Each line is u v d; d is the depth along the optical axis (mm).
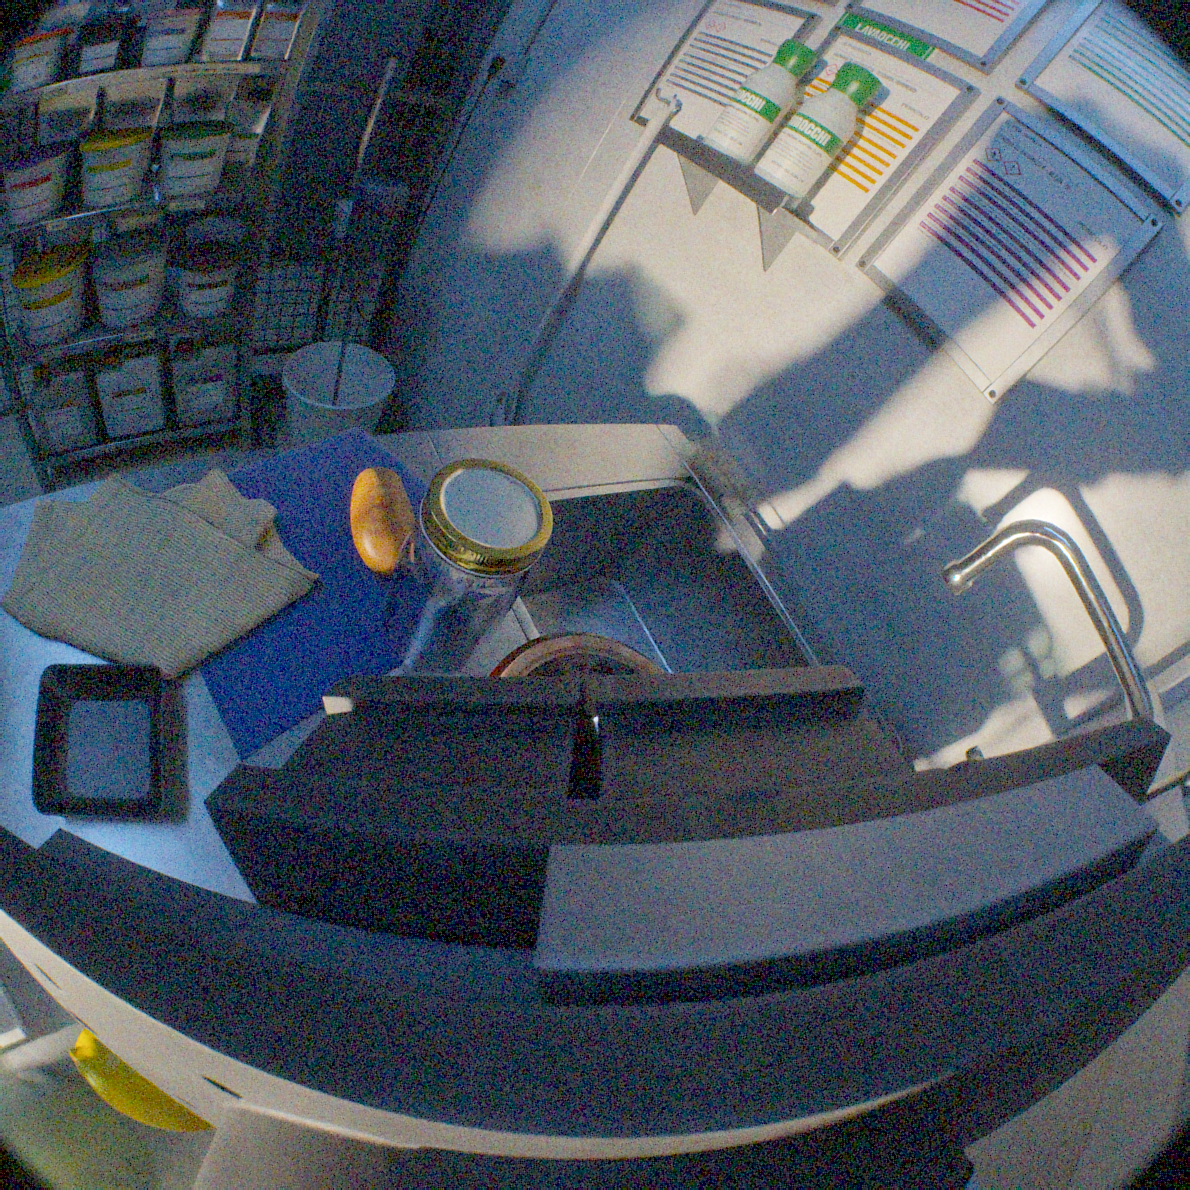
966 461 472
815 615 680
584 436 614
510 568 274
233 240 949
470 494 277
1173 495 280
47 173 367
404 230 1358
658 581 757
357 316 1967
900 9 265
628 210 743
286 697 311
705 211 636
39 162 326
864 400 553
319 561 375
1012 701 472
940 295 429
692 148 500
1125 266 242
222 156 652
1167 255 198
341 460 433
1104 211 234
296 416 1260
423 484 462
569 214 850
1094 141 199
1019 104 245
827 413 597
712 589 681
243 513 344
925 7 240
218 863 235
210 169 647
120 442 1031
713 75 515
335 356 1395
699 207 637
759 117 448
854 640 639
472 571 267
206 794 253
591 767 66
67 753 209
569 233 865
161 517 298
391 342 1650
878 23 303
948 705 543
